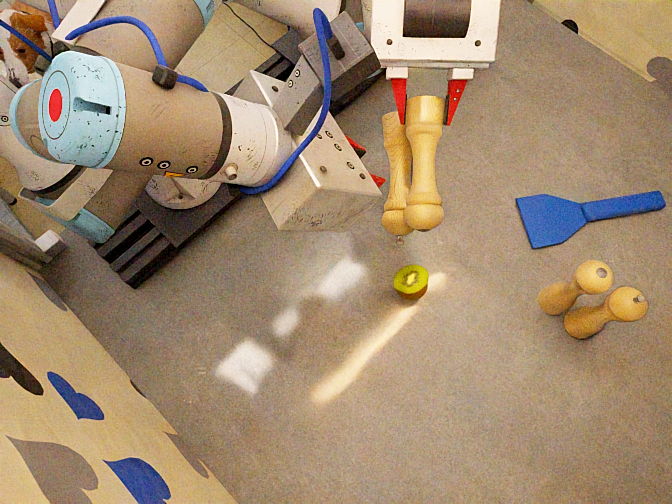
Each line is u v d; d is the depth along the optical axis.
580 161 0.831
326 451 0.668
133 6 0.350
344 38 0.326
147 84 0.277
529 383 0.702
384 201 0.802
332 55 0.326
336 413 0.686
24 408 0.377
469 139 0.845
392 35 0.487
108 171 0.545
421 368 0.708
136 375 0.701
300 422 0.681
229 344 0.718
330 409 0.688
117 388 0.613
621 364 0.713
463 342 0.722
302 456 0.666
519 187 0.813
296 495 0.649
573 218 0.782
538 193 0.809
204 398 0.691
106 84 0.256
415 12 0.463
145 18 0.351
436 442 0.674
